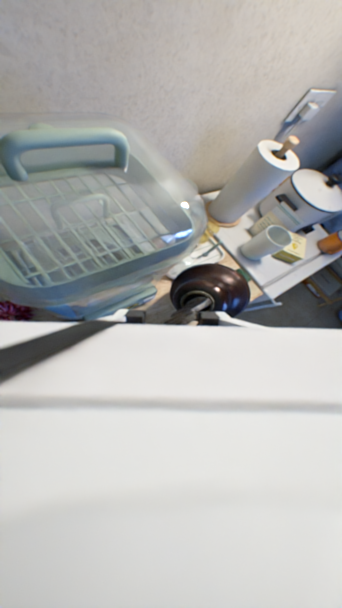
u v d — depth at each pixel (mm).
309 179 587
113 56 241
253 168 457
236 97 380
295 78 402
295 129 583
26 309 392
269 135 551
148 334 57
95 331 52
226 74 328
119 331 58
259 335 59
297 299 1780
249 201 540
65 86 247
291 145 416
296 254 642
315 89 456
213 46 280
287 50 337
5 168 147
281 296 1737
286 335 59
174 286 214
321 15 308
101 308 383
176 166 493
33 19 189
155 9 220
